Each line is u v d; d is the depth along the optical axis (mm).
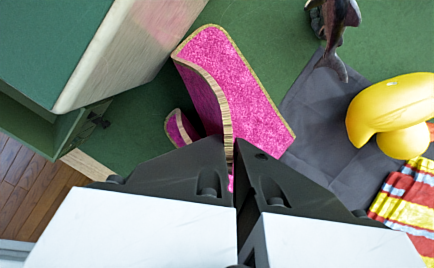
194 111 267
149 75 217
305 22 233
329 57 225
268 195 79
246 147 111
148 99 262
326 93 257
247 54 244
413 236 307
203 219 57
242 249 75
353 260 56
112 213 54
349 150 281
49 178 1011
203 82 159
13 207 1066
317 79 252
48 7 88
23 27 91
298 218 62
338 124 269
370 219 71
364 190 300
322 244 58
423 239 309
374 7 228
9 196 1046
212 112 187
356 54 243
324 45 241
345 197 304
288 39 239
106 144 282
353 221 68
